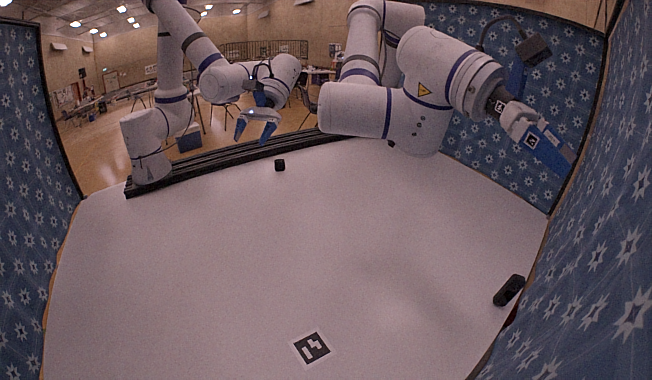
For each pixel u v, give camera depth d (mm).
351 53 469
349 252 644
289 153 1162
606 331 66
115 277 490
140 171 796
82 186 2217
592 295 131
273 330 445
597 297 117
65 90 8570
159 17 494
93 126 5031
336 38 11749
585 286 159
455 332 421
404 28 663
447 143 1210
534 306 300
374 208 812
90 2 6677
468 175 1045
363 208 810
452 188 936
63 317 327
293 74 646
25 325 196
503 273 545
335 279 567
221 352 387
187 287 512
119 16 12103
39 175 449
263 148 1112
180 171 925
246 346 407
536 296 365
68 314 341
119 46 14948
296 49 15440
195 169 941
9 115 260
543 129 221
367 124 391
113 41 14237
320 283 556
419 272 579
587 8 1895
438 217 772
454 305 483
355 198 859
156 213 743
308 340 430
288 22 15073
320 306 502
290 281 558
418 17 612
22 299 232
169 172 902
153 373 310
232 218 746
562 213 574
